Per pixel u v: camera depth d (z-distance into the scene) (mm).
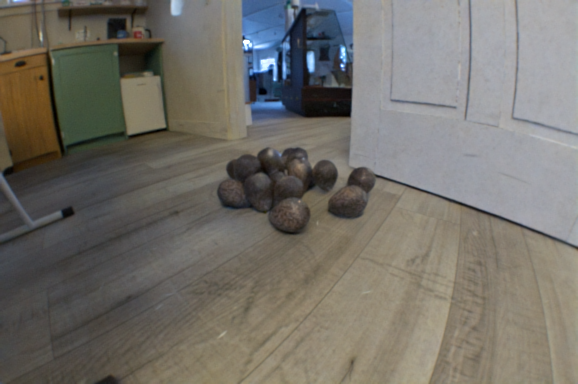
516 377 133
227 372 202
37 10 966
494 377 147
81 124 1375
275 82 8080
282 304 302
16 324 166
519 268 298
